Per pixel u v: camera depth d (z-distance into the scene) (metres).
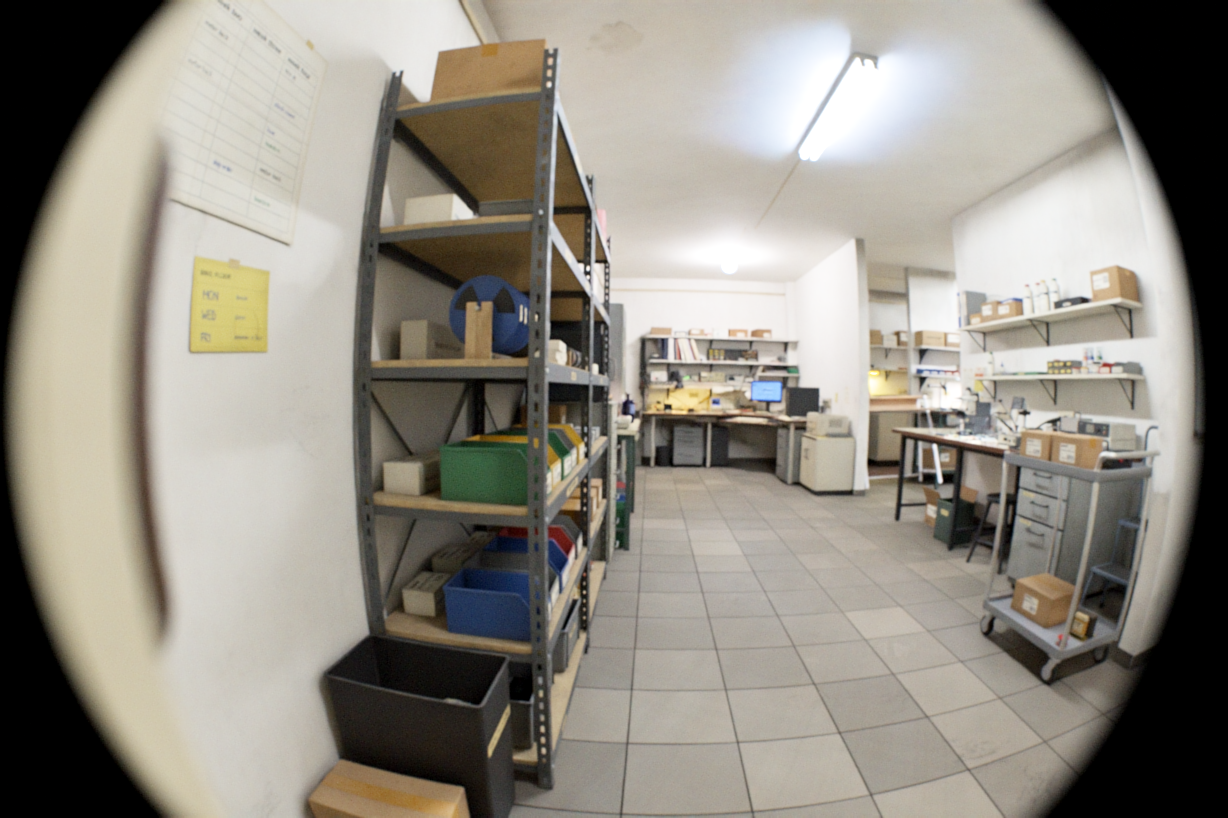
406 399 1.497
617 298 7.998
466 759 0.914
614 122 3.003
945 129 2.452
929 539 3.422
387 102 1.145
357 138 1.078
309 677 0.916
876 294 7.655
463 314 1.254
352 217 1.118
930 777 1.027
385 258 1.313
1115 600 1.711
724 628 2.272
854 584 2.703
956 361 5.903
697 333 7.662
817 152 3.013
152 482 0.087
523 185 1.767
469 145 1.408
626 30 2.008
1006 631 1.794
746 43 2.034
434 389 1.711
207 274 0.664
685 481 6.278
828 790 1.091
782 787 1.141
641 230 5.434
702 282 7.884
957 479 3.073
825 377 6.286
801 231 5.079
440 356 1.429
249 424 0.805
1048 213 2.531
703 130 3.054
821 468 5.250
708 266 6.993
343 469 1.145
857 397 5.193
